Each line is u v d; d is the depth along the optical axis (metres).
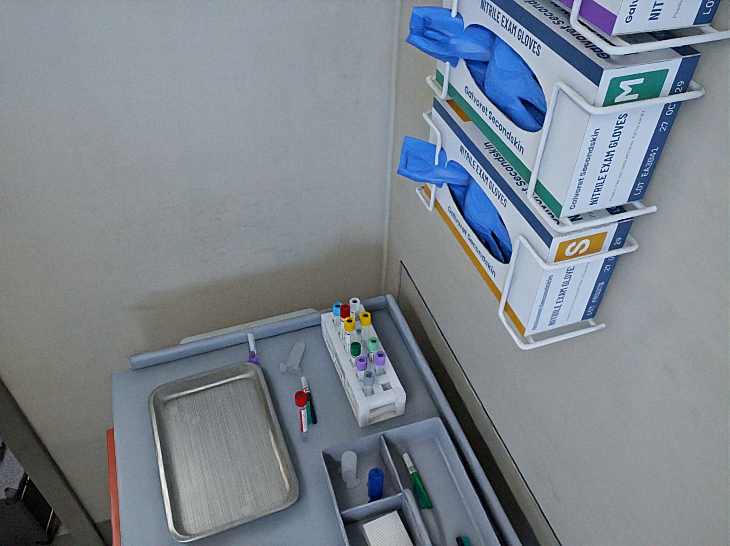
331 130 1.033
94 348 1.182
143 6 0.811
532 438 0.816
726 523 0.510
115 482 0.936
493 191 0.583
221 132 0.969
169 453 0.877
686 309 0.501
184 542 0.773
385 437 0.870
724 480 0.502
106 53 0.835
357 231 1.205
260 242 1.143
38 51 0.806
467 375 0.987
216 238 1.104
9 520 1.571
